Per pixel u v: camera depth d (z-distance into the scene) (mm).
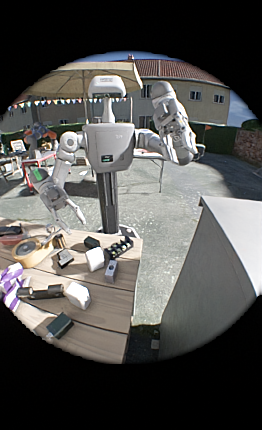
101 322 306
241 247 223
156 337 832
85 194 2738
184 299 468
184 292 483
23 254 420
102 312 327
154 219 2014
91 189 2949
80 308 333
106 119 716
